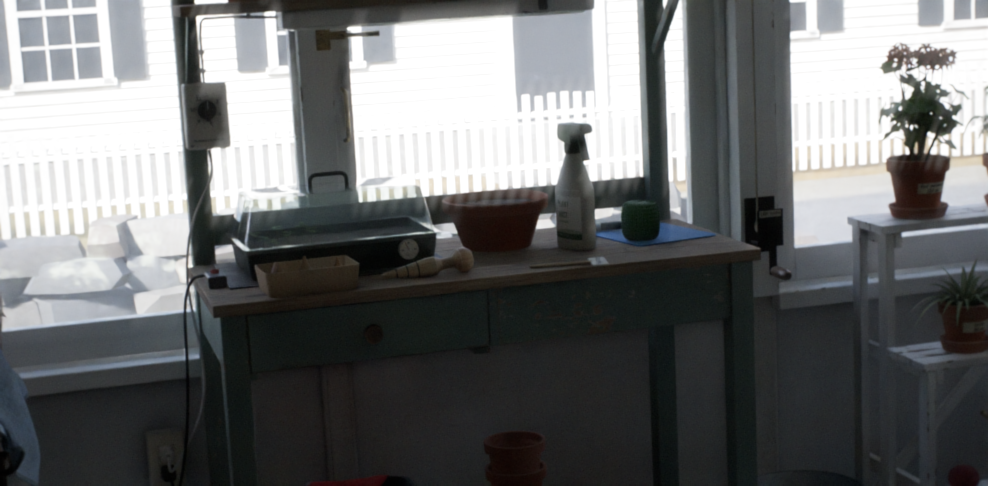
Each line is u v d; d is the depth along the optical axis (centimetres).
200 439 342.5
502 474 328.6
